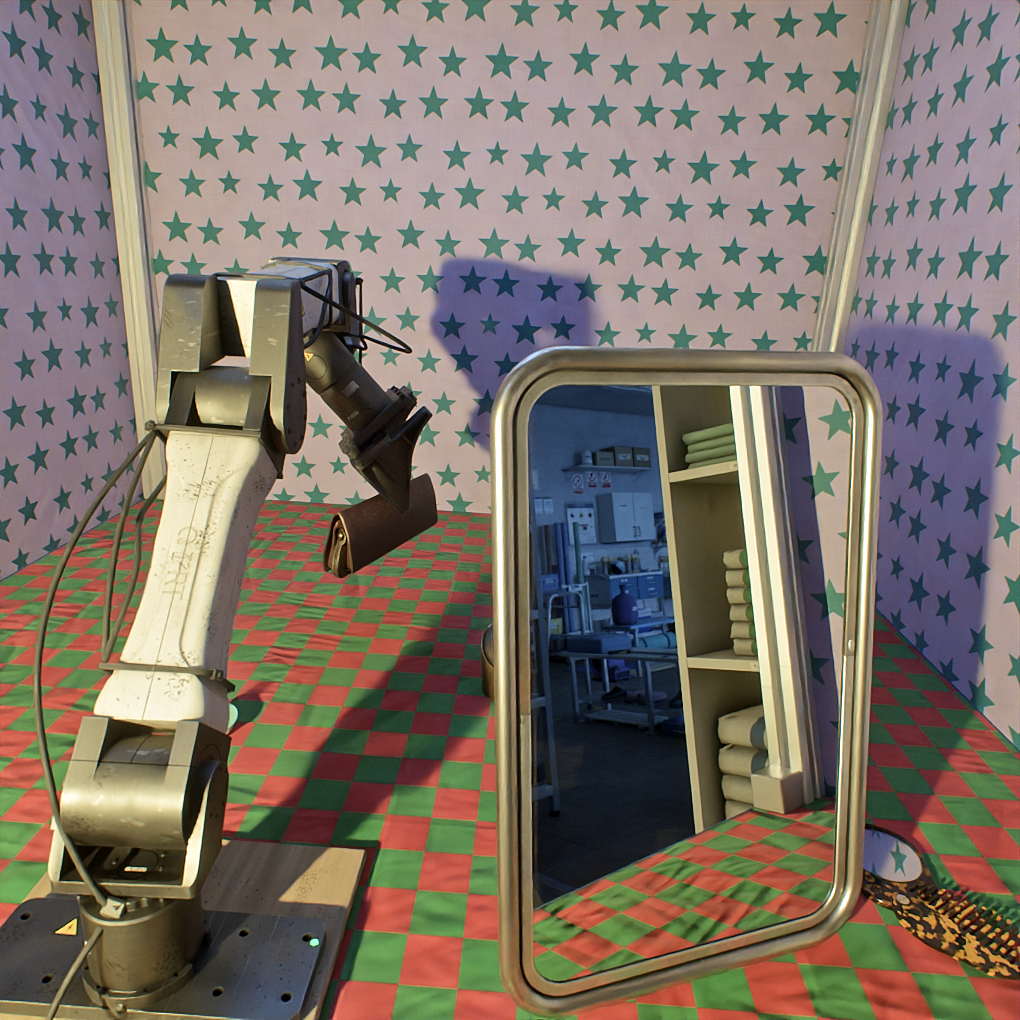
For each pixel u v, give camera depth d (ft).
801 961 1.592
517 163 3.835
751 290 3.979
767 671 1.521
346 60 3.723
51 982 1.394
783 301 3.989
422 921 1.639
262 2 3.660
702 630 1.460
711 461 1.425
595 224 3.910
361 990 1.476
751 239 3.900
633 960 1.490
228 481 1.606
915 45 3.353
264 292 1.695
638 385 1.358
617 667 1.407
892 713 2.549
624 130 3.767
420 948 1.574
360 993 1.470
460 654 2.786
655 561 1.409
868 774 2.220
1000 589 2.525
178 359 1.684
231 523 1.583
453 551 3.800
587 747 1.405
